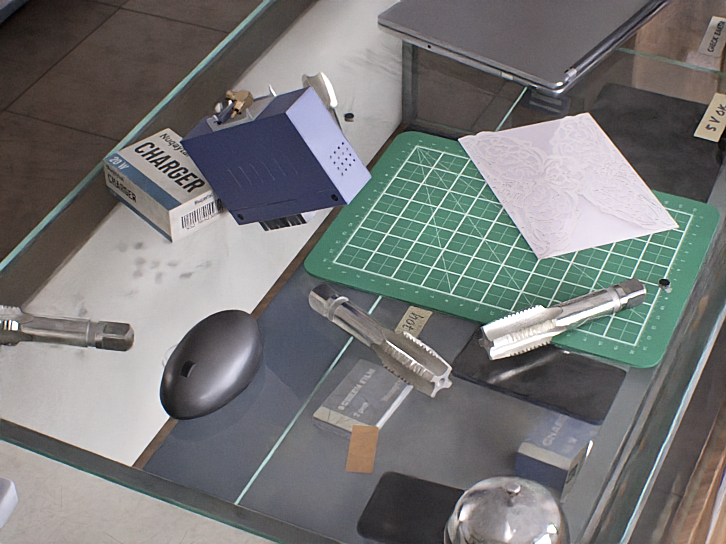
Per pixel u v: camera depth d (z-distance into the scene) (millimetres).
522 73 1444
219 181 1261
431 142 1383
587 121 1405
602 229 1284
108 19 3407
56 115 3114
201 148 1244
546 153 1368
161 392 1122
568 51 1472
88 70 3244
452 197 1321
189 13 3419
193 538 1037
